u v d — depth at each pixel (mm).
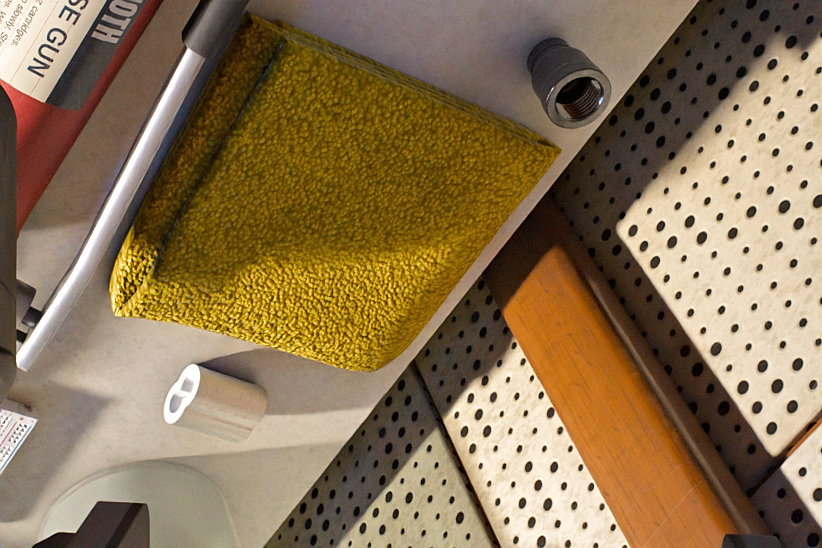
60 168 599
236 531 766
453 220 658
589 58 644
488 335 768
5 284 227
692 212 677
